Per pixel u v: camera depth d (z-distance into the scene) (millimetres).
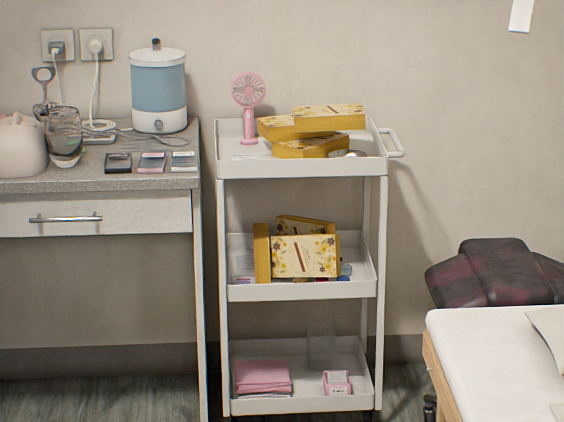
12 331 3539
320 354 3626
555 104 3469
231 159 3161
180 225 2959
